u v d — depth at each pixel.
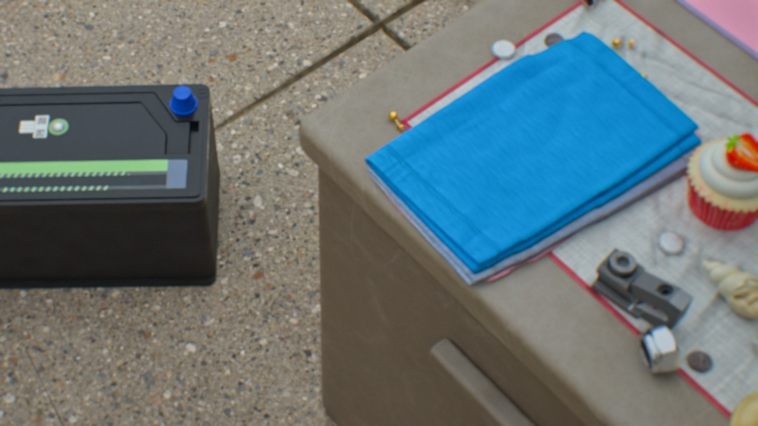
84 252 1.593
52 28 1.915
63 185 1.526
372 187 1.061
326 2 1.925
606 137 1.056
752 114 1.086
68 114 1.589
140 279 1.641
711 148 1.006
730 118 1.085
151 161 1.541
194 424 1.533
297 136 1.779
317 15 1.910
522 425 1.060
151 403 1.551
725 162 0.985
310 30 1.893
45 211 1.525
